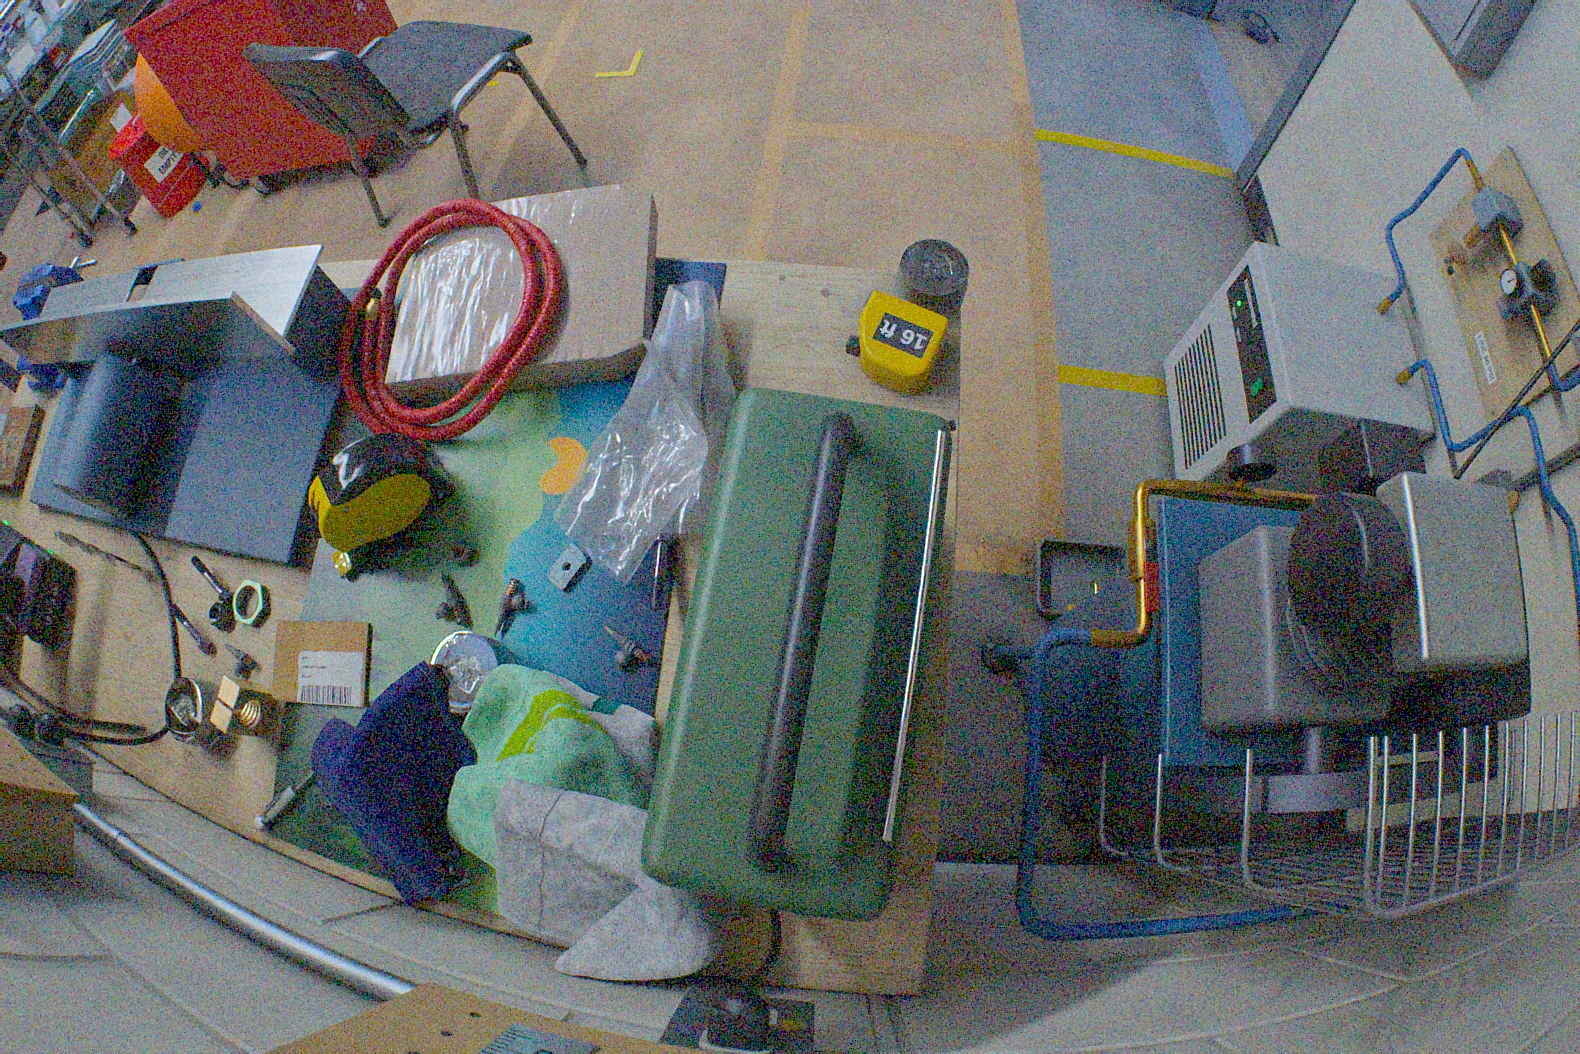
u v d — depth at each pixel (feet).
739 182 6.098
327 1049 0.491
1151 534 2.208
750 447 1.410
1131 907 2.608
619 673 1.805
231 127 5.241
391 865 1.555
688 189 6.086
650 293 2.120
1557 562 2.351
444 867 1.607
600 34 6.984
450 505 1.967
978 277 5.710
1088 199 6.013
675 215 5.985
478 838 1.560
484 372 1.904
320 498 1.626
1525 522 2.640
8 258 7.011
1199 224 5.938
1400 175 3.667
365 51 4.818
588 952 1.443
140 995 0.553
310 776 1.676
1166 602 2.013
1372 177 4.008
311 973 0.965
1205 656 1.892
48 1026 0.282
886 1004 1.482
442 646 1.705
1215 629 1.855
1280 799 1.267
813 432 1.418
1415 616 1.069
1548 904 1.191
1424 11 2.666
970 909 2.638
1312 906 0.941
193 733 1.612
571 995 1.276
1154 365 5.425
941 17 6.960
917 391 2.044
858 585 1.315
